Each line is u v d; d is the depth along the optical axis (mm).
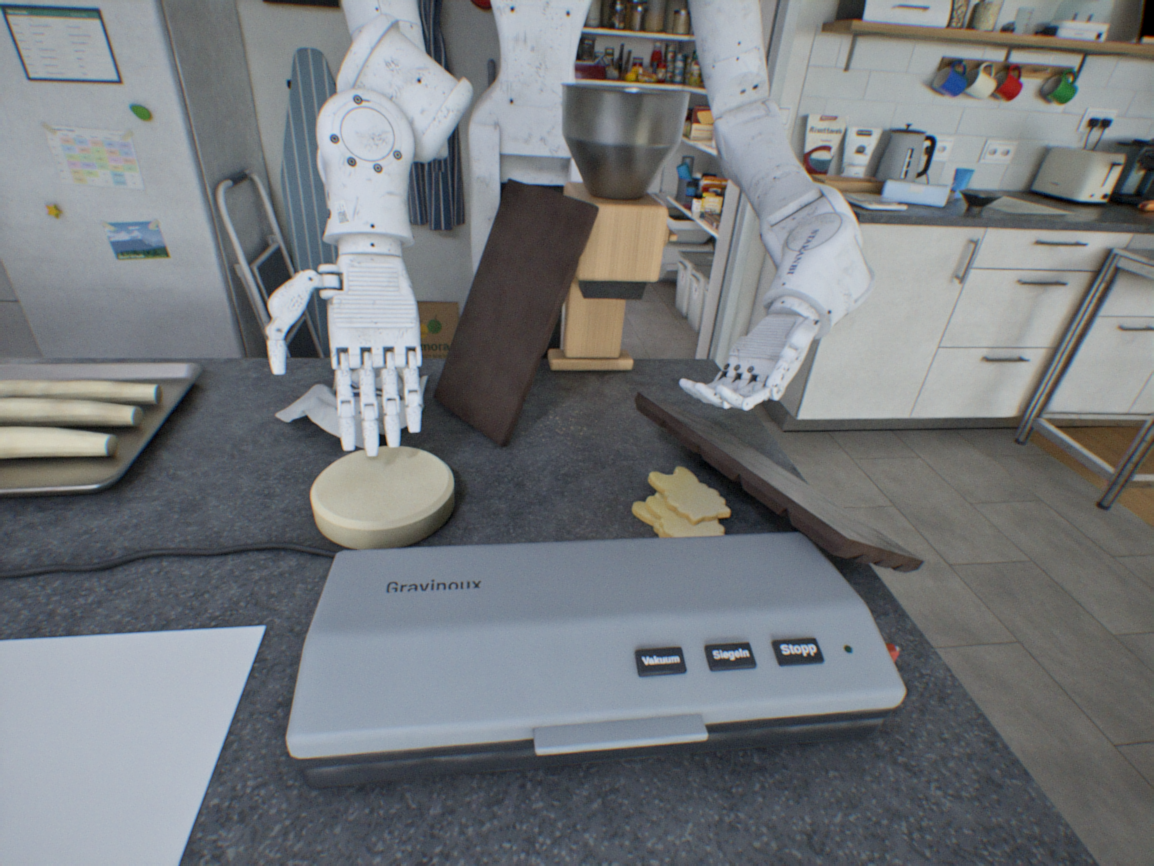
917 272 2188
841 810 374
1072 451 2357
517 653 371
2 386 682
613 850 348
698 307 3402
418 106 528
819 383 2389
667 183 4283
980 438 2641
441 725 339
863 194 2243
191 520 560
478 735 344
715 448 560
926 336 2337
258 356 2157
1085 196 2455
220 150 1869
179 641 447
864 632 402
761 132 872
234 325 1956
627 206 661
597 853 346
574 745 339
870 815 373
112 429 675
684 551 463
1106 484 2219
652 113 605
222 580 501
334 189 508
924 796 385
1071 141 2626
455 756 361
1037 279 2266
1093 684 1576
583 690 359
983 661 1617
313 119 2173
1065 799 1315
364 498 552
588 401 801
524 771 383
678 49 3846
